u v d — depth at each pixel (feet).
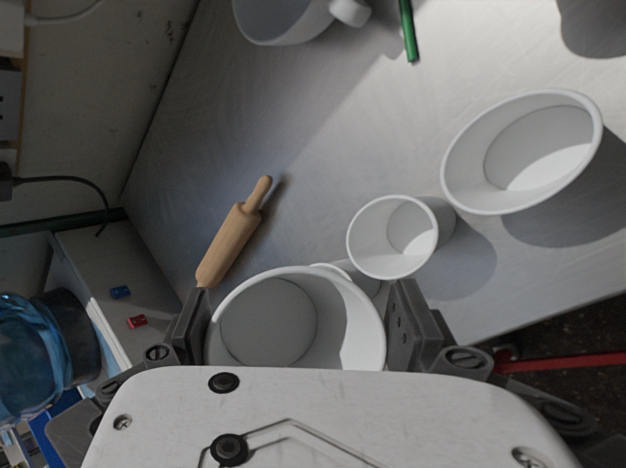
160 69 1.760
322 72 1.264
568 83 0.897
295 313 0.695
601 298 0.965
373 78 1.162
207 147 1.738
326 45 1.231
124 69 1.663
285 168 1.476
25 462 4.188
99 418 0.420
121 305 2.351
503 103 0.811
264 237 1.663
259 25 1.236
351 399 0.277
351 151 1.273
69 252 2.360
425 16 1.036
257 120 1.500
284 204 1.533
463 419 0.249
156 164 2.046
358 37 1.160
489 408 0.252
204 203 1.871
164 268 2.310
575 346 3.045
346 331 0.574
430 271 1.213
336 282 0.470
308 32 1.123
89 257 2.408
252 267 1.774
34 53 1.414
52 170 1.969
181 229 2.069
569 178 0.777
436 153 1.104
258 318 0.705
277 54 1.357
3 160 1.595
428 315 0.392
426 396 0.267
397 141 1.166
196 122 1.738
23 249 2.451
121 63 1.630
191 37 1.610
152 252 2.350
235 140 1.609
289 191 1.496
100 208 2.488
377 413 0.263
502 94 0.974
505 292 1.091
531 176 0.965
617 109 0.861
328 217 1.410
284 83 1.371
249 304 0.701
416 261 1.145
